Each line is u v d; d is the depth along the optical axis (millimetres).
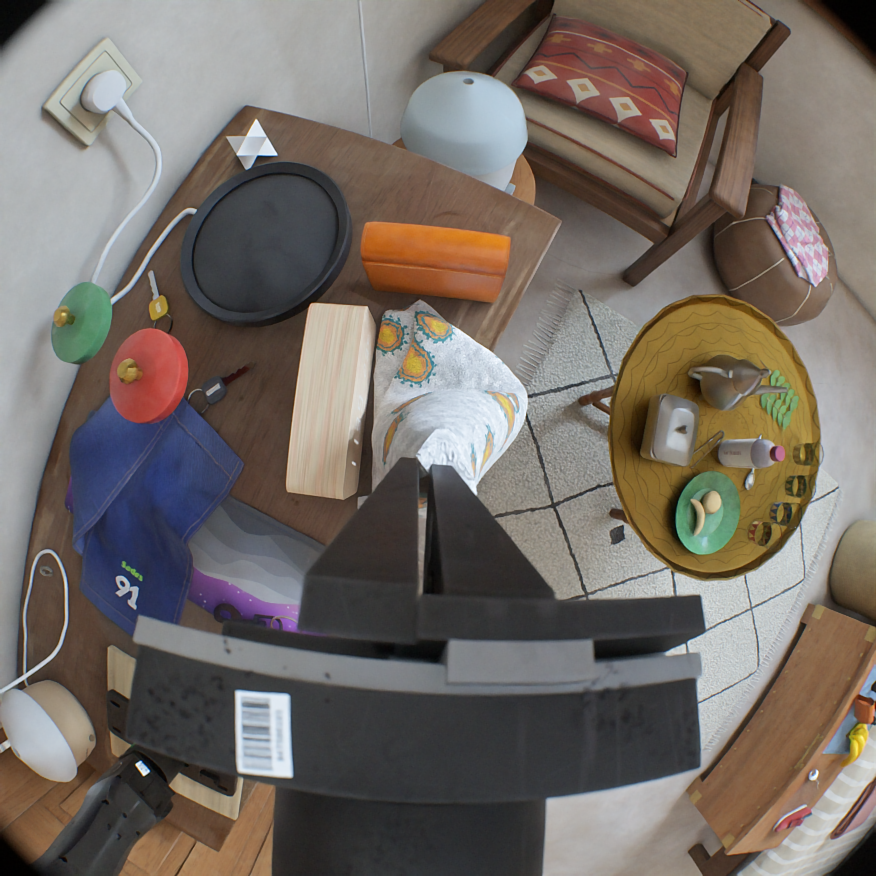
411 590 72
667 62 730
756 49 592
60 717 345
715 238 1150
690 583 1214
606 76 715
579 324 1224
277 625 403
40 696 345
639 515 813
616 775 54
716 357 760
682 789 1208
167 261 411
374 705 60
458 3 639
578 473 1219
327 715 58
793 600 1213
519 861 51
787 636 1219
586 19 778
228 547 404
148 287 411
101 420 387
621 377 815
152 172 363
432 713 60
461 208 412
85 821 169
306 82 490
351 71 559
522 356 1233
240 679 59
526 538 1216
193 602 403
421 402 273
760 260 990
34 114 171
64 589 405
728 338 819
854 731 743
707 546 796
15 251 244
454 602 67
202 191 413
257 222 396
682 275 1238
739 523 813
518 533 1216
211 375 409
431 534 117
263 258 395
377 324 410
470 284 351
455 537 95
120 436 393
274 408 409
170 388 308
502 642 63
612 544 1217
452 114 525
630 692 63
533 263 411
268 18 329
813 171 911
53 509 407
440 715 60
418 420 223
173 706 54
